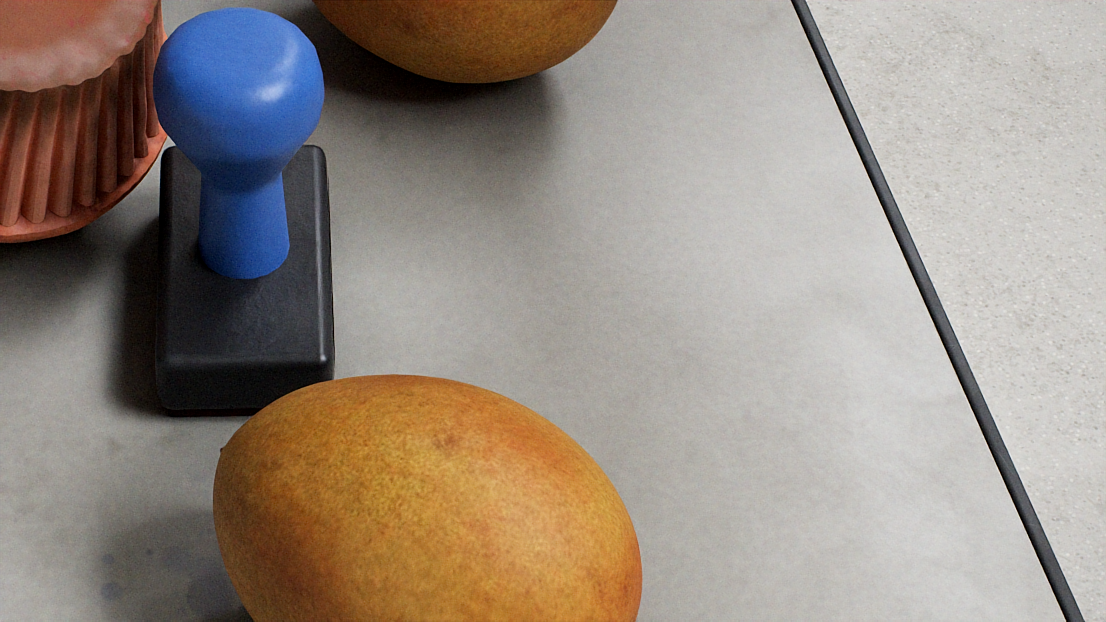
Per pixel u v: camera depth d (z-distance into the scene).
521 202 0.531
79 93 0.462
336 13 0.533
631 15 0.575
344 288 0.510
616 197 0.534
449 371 0.497
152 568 0.459
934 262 1.807
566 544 0.403
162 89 0.451
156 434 0.481
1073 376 1.740
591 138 0.546
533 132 0.546
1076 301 1.790
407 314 0.507
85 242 0.514
